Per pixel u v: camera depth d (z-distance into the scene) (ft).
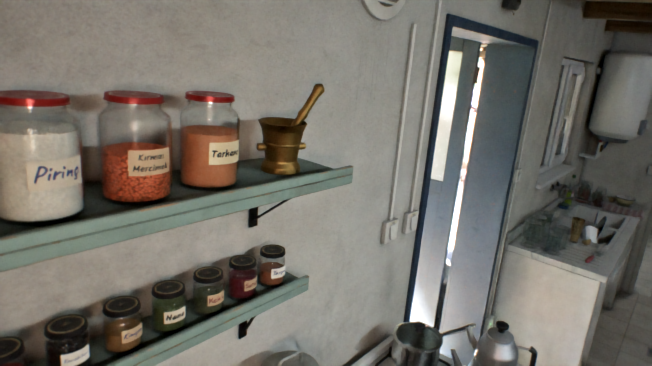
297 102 3.788
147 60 2.709
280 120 3.353
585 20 10.672
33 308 2.529
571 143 13.188
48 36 2.284
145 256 3.005
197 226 3.280
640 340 11.980
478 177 9.181
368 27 4.301
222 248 3.515
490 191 9.080
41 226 1.992
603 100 12.831
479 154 9.092
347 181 3.397
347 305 5.189
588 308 8.925
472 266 9.569
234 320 3.209
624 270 14.250
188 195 2.578
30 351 2.570
